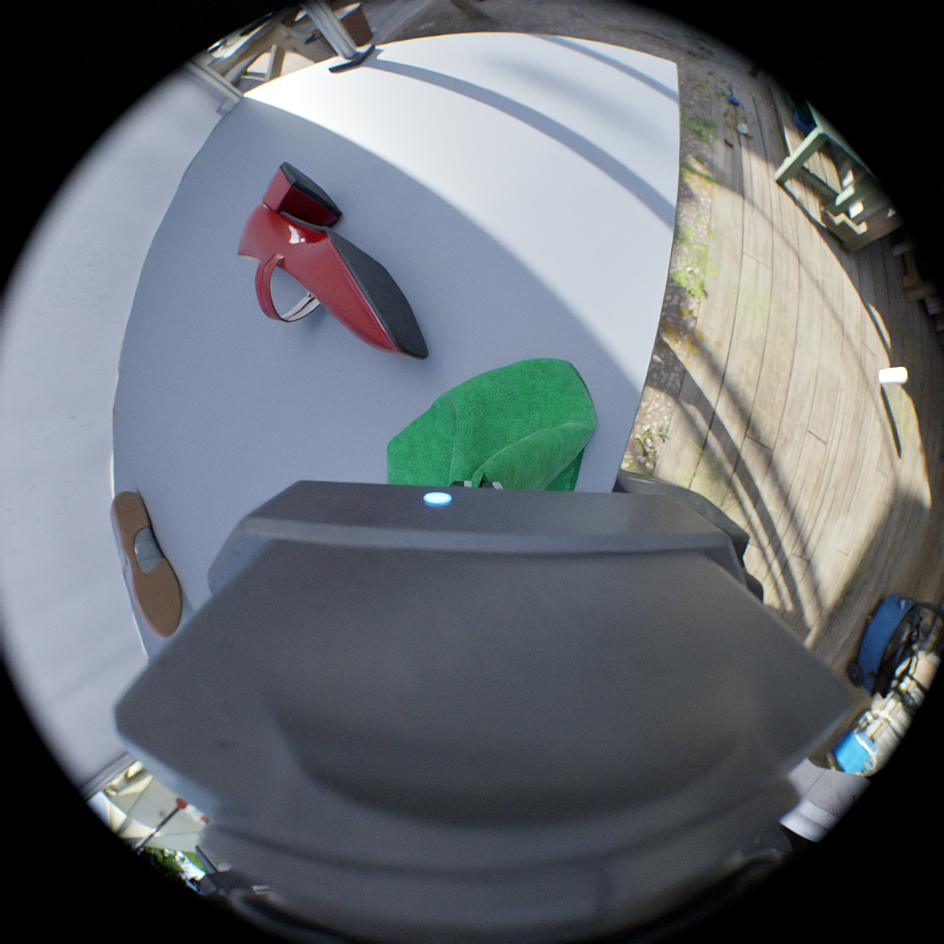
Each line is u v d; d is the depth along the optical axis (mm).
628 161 180
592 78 157
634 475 739
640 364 213
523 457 155
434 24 622
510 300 224
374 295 172
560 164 194
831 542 748
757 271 692
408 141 212
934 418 448
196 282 285
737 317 747
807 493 763
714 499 852
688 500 718
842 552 760
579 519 56
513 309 225
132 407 347
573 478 233
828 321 637
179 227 285
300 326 261
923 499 535
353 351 254
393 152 217
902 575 609
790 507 787
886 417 598
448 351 239
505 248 218
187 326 296
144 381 331
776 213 605
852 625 730
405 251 233
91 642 329
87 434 318
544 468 168
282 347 268
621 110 164
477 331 233
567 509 60
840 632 753
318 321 257
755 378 765
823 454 727
